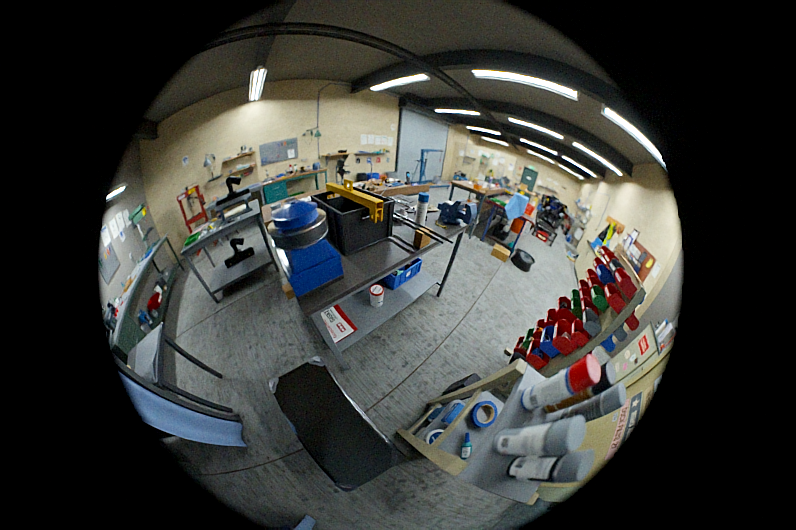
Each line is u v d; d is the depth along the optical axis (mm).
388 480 468
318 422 581
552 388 166
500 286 1972
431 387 1065
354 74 1994
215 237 1094
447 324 1528
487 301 1767
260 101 1555
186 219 1586
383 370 1167
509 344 1324
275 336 1252
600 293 396
